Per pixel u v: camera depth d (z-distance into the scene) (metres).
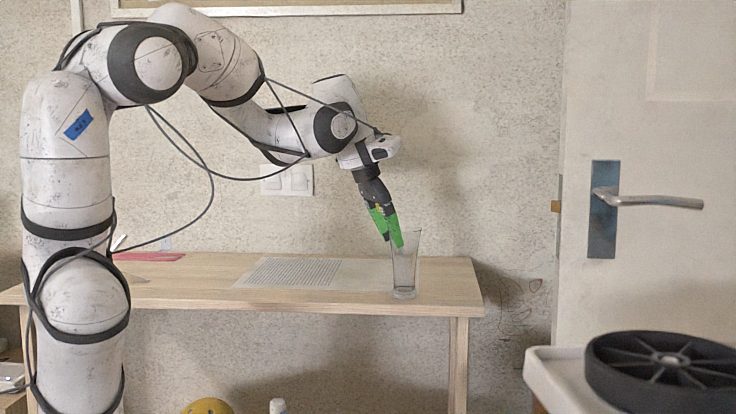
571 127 0.957
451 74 1.688
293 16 1.702
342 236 1.780
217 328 1.855
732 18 0.920
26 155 0.825
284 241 1.798
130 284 1.481
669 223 0.965
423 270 1.600
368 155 1.244
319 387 1.854
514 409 1.811
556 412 0.523
